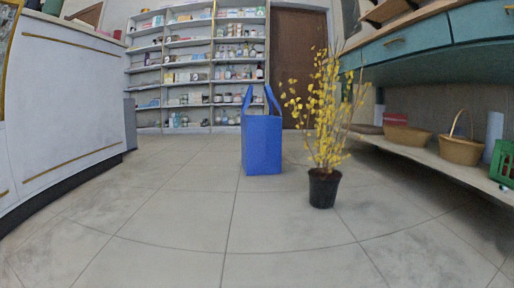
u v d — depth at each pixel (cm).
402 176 99.0
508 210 31.5
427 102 104.2
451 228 42.6
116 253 36.8
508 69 21.6
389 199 73.2
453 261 28.5
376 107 149.6
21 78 23.3
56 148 51.9
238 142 200.6
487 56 25.2
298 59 284.1
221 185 92.4
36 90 34.8
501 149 26.4
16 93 21.9
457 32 29.4
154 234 49.8
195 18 238.5
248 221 62.9
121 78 107.4
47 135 45.4
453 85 76.9
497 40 15.6
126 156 135.1
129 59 236.1
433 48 42.8
